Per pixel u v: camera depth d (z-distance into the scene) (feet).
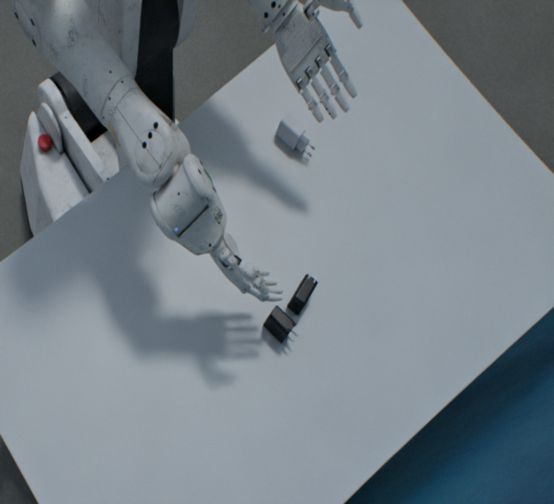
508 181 3.988
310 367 3.599
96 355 3.537
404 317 3.715
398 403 3.572
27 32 3.140
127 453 3.396
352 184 3.934
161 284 3.682
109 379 3.503
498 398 4.027
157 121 2.808
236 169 3.920
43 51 3.131
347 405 3.551
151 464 3.388
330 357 3.622
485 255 3.848
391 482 4.138
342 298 3.727
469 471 3.142
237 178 3.903
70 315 3.592
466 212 3.919
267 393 3.540
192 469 3.395
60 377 3.488
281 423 3.498
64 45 2.955
